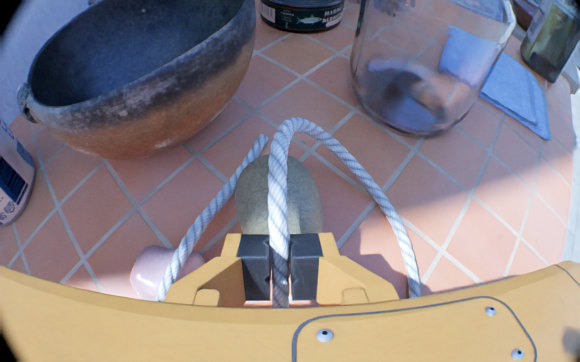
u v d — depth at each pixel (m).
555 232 0.166
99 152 0.122
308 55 0.239
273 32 0.257
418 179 0.182
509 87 0.237
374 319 0.052
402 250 0.154
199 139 0.189
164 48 0.202
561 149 0.213
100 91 0.178
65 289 0.051
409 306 0.055
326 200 0.172
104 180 0.170
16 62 0.168
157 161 0.179
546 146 0.212
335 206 0.170
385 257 0.156
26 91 0.093
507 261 0.155
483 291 0.056
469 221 0.169
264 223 0.117
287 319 0.053
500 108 0.229
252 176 0.126
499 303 0.051
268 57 0.236
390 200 0.174
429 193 0.178
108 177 0.172
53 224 0.151
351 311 0.055
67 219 0.154
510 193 0.181
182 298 0.066
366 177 0.169
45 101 0.121
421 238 0.162
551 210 0.176
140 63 0.198
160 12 0.186
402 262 0.155
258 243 0.096
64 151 0.180
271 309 0.056
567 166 0.202
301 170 0.129
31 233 0.145
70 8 0.190
